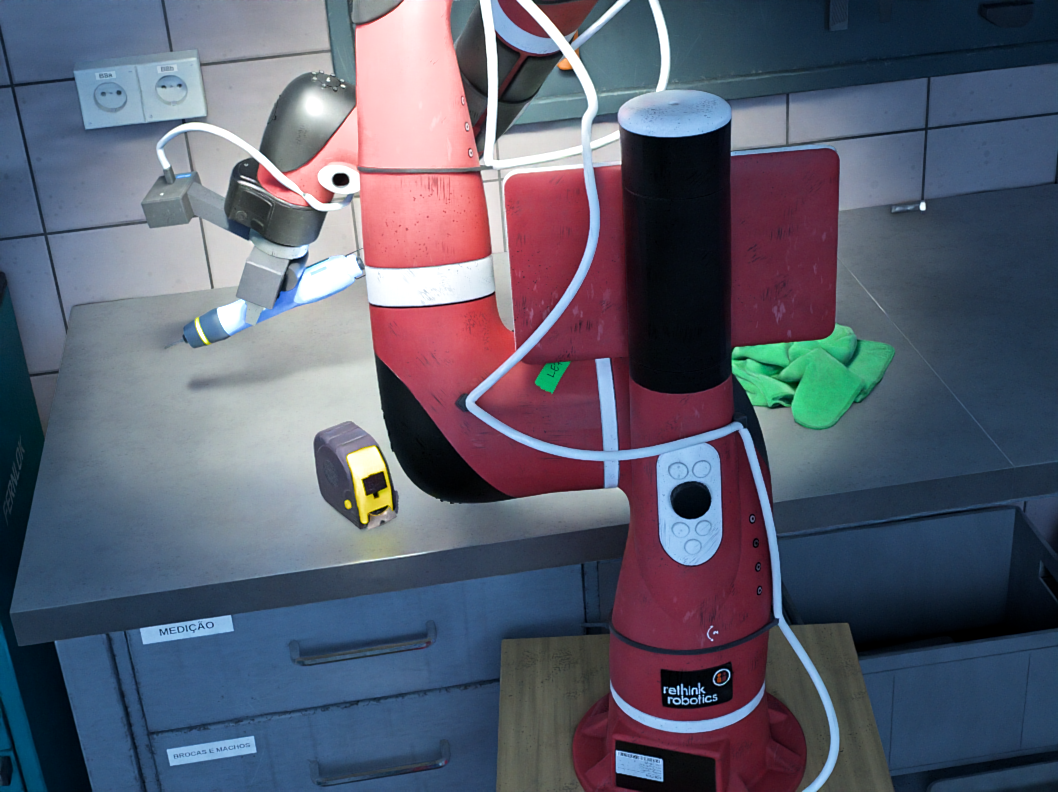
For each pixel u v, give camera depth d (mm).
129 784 1690
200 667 1645
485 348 1324
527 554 1595
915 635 2544
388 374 1333
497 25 1448
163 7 1999
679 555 1299
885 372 1836
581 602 1685
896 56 2171
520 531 1597
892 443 1699
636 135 1154
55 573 1583
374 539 1601
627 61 2112
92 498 1704
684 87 2127
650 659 1346
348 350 1972
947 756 2270
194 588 1550
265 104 2076
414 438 1330
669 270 1193
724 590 1321
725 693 1352
